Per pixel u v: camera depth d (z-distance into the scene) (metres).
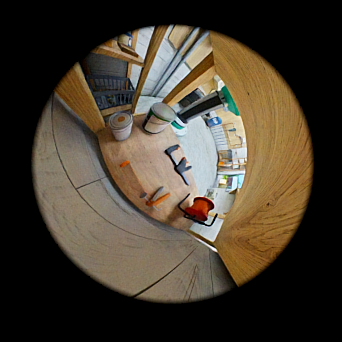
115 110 0.209
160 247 0.077
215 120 1.588
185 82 0.105
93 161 0.107
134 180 0.265
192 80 0.084
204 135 1.537
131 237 0.058
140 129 0.286
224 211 0.755
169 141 0.414
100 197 0.077
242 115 0.077
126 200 0.267
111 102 0.136
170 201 0.393
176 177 0.437
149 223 0.246
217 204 1.062
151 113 0.186
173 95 0.197
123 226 0.076
